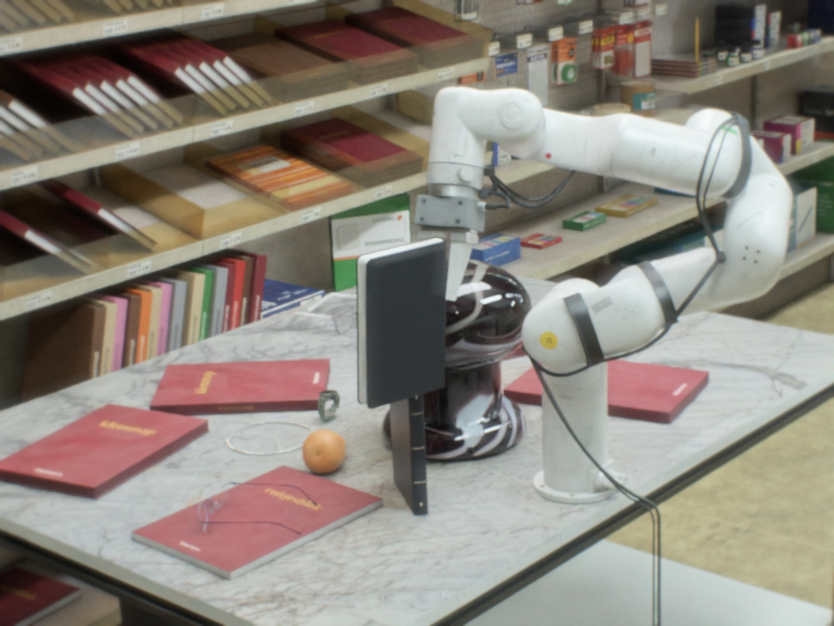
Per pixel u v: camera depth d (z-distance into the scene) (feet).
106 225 11.305
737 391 8.956
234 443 8.537
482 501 7.690
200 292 11.468
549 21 16.182
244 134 13.106
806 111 20.628
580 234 15.755
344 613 6.676
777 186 7.130
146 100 10.732
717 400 8.836
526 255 15.109
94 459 8.214
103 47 11.505
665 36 17.962
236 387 9.157
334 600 6.790
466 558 7.115
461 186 6.982
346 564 7.109
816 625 10.091
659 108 16.633
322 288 14.149
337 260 13.407
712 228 17.791
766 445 14.857
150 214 11.650
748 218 6.904
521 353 9.664
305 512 7.562
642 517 13.487
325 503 7.650
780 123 18.774
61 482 7.974
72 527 7.607
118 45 11.110
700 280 6.978
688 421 8.558
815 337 9.782
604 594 10.606
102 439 8.476
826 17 19.173
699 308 7.218
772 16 18.472
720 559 12.685
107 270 10.743
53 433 8.590
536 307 7.260
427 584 6.893
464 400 8.163
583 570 10.949
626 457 8.127
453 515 7.552
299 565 7.120
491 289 8.008
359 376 6.915
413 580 6.934
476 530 7.385
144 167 12.331
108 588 7.355
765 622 10.156
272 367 9.461
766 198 7.012
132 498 7.902
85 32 10.300
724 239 7.003
